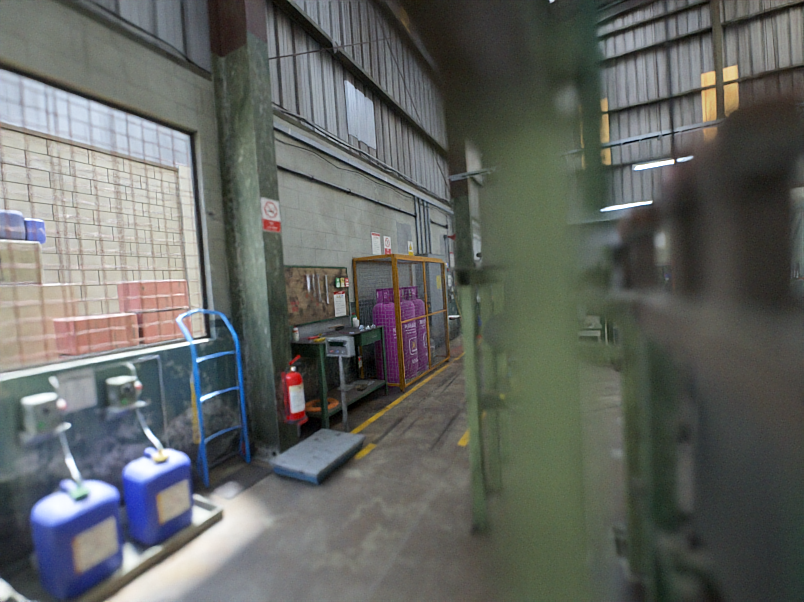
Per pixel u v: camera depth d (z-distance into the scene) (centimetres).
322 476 233.3
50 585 148.4
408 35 17.8
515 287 25.6
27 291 292.9
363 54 516.0
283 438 269.6
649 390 96.5
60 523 145.8
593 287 124.5
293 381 261.6
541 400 25.3
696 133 50.1
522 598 26.8
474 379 172.3
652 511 97.8
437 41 18.4
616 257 123.3
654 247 107.5
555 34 61.4
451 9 16.3
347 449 256.6
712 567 78.8
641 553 142.1
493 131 25.6
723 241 43.2
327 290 387.0
